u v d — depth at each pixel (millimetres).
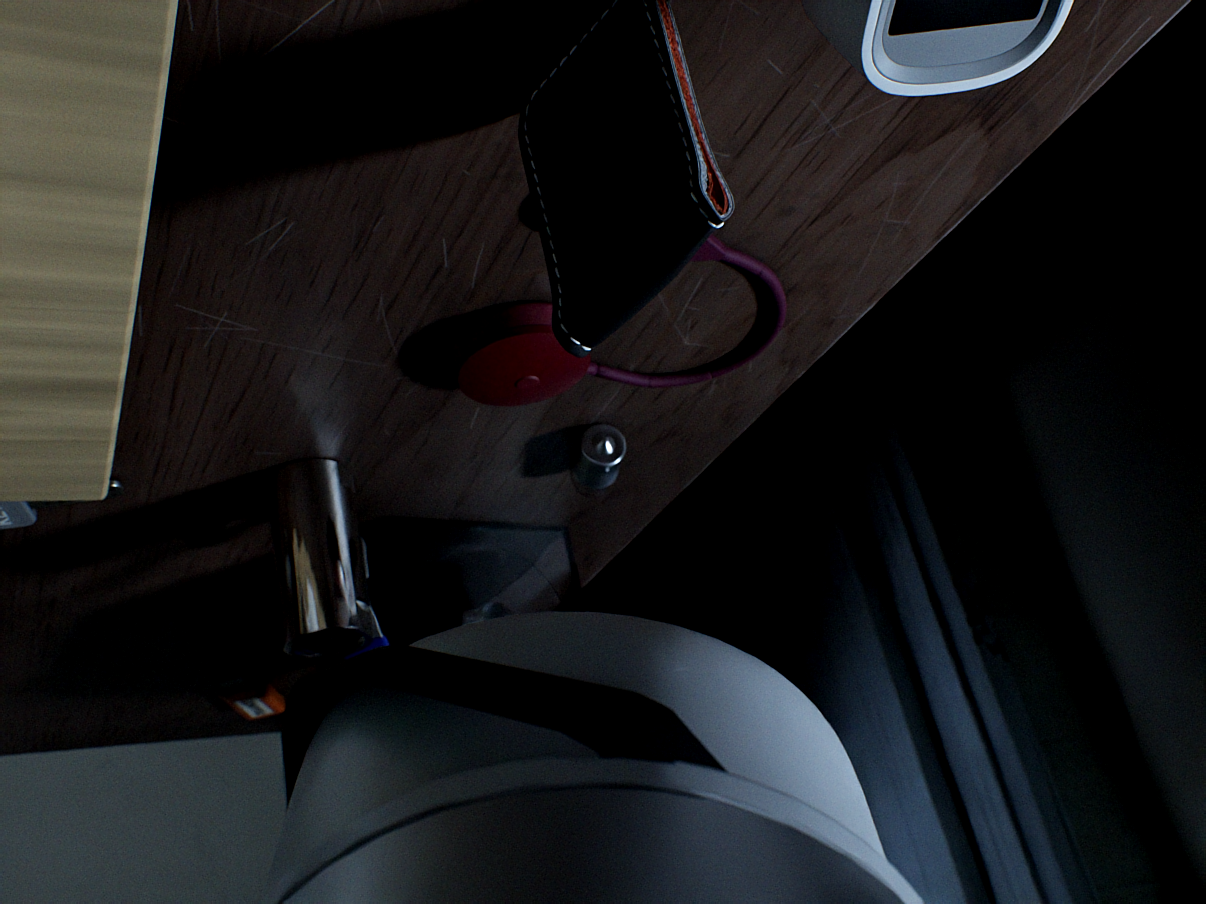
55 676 509
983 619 1918
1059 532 2007
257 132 268
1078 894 1738
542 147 266
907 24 216
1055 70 306
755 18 269
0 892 591
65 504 383
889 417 2064
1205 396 1796
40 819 612
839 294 375
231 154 272
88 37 218
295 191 286
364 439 392
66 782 624
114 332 290
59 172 243
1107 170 869
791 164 315
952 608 1929
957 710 1896
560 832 107
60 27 215
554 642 156
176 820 637
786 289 366
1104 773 1886
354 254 310
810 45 280
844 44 224
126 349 298
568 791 111
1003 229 1759
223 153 271
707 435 440
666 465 454
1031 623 1977
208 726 604
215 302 316
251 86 256
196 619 488
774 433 2182
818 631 2136
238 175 278
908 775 1934
